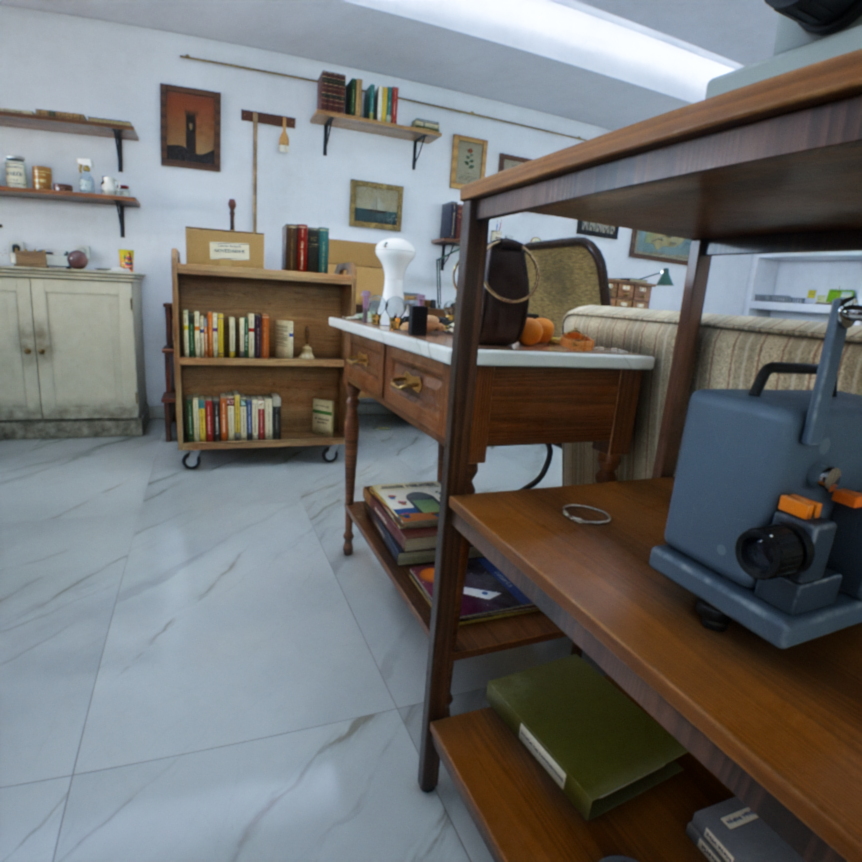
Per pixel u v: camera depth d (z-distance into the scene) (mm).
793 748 340
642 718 848
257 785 899
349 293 2541
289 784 907
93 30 2705
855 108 271
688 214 653
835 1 319
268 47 3002
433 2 2613
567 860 648
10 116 2493
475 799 730
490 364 847
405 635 1356
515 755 811
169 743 967
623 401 1002
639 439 1061
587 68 3014
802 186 467
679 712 393
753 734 352
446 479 769
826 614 418
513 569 624
